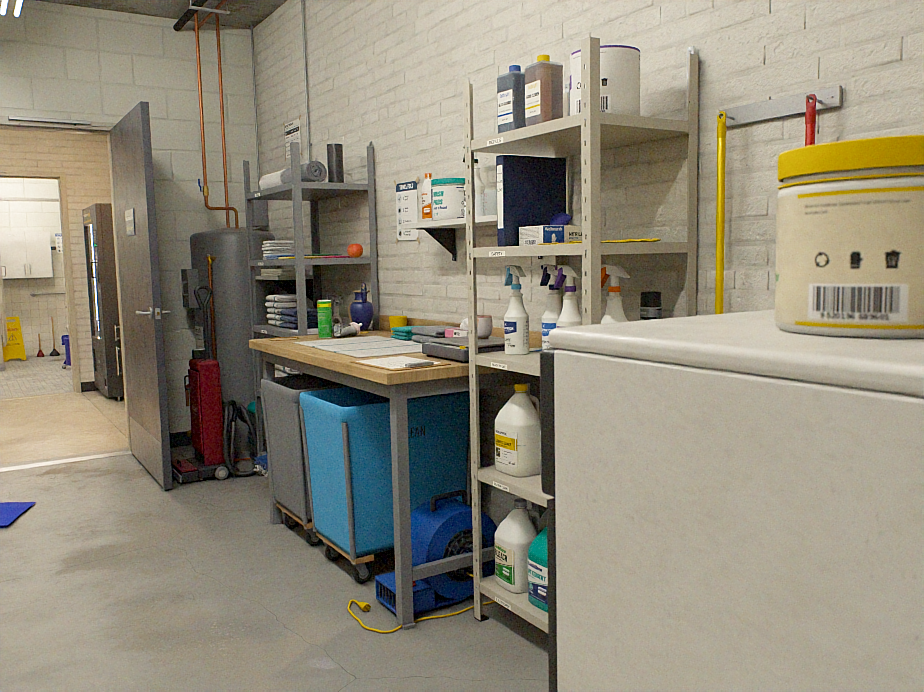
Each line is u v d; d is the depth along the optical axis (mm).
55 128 5032
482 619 2787
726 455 593
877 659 504
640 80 2533
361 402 3466
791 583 553
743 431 578
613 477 699
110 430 6142
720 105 2283
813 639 542
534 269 3076
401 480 2690
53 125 4983
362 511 3051
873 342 587
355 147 4332
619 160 2634
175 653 2604
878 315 603
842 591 521
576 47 2772
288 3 4986
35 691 2390
